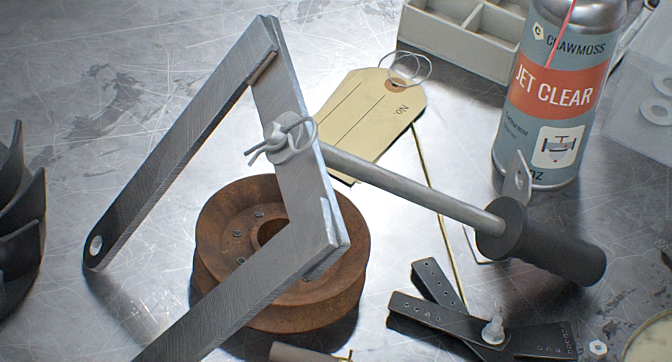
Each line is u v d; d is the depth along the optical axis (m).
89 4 1.198
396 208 1.080
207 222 1.013
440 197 0.952
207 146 1.102
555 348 0.997
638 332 1.020
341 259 1.014
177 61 1.163
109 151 1.088
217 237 1.011
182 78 1.150
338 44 1.198
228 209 1.028
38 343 0.962
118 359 0.961
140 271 1.013
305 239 0.831
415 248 1.055
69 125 1.102
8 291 0.985
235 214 1.031
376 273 1.035
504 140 1.100
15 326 0.970
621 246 1.078
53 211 1.042
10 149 1.019
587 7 1.001
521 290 1.039
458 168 1.115
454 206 0.959
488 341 0.990
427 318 1.000
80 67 1.146
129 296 0.997
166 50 1.170
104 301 0.992
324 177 0.850
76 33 1.173
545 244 0.997
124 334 0.975
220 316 0.869
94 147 1.089
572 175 1.112
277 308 0.988
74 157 1.080
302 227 0.837
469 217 0.967
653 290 1.052
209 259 0.989
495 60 1.174
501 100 1.173
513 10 1.246
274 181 1.046
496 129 1.149
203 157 1.094
